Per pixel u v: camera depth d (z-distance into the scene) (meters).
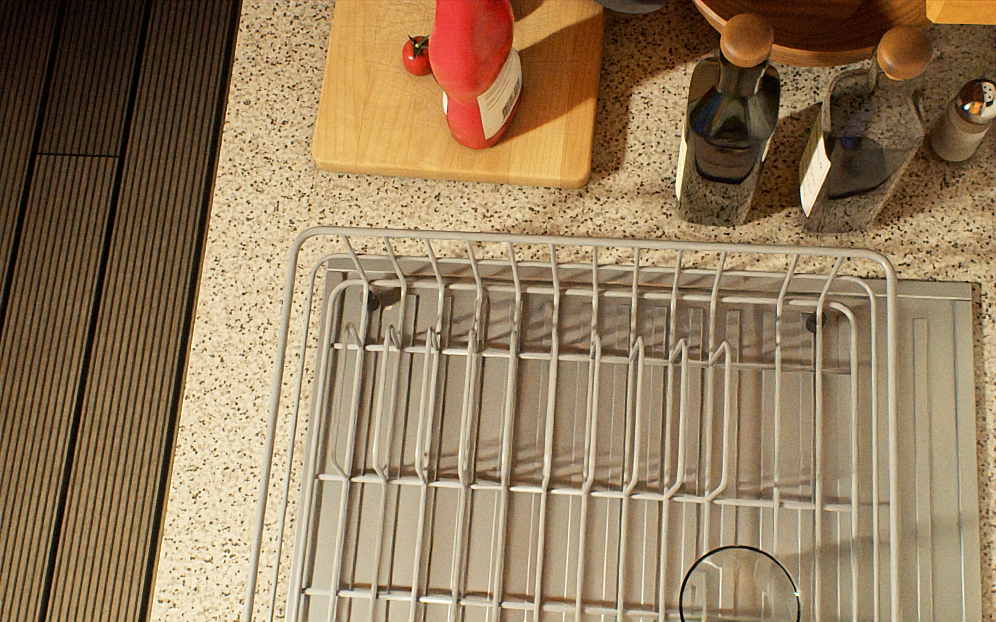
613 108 0.999
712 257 0.957
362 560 0.909
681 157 0.871
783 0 1.006
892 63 0.721
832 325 0.932
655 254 0.961
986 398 0.910
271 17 1.047
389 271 0.968
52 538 1.854
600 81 1.007
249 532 0.924
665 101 0.998
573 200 0.979
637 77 1.005
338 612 0.897
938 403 0.910
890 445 0.779
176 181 2.006
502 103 0.927
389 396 0.943
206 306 0.977
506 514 0.909
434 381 0.917
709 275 0.947
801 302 0.912
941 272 0.940
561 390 0.934
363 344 0.933
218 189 1.006
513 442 0.926
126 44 2.086
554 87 0.984
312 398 0.943
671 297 0.921
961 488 0.887
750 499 0.900
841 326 0.929
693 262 0.957
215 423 0.950
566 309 0.952
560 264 0.881
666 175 0.979
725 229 0.963
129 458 1.880
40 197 2.018
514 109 0.965
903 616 0.869
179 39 2.082
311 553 0.913
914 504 0.890
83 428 1.900
